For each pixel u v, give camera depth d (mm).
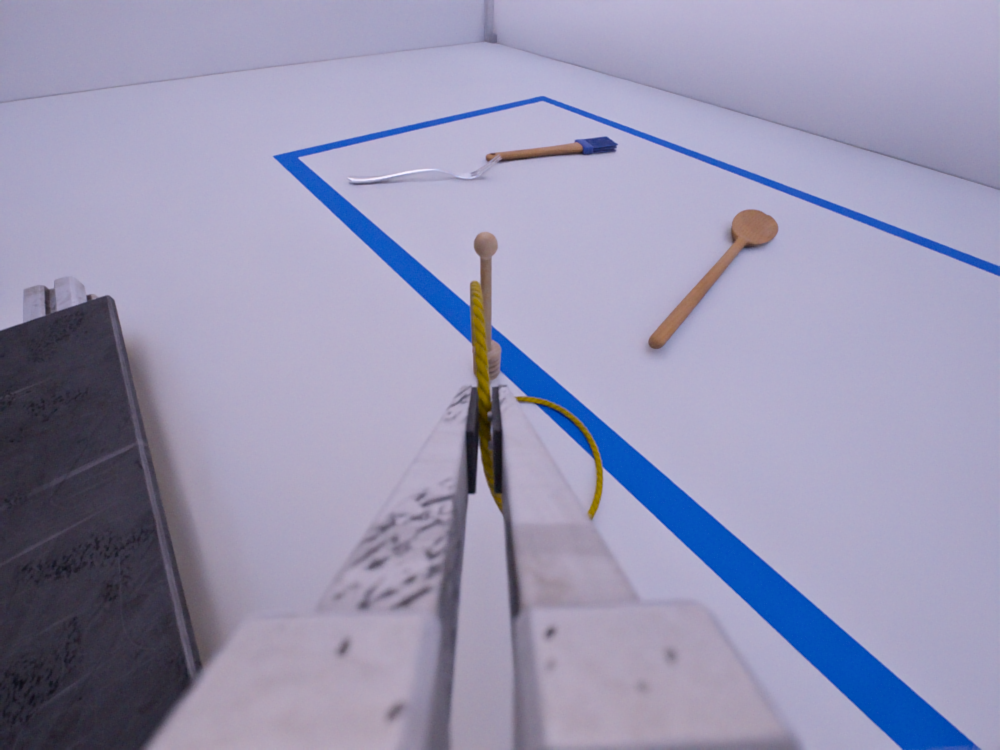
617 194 427
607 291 309
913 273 343
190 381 235
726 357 265
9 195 382
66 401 182
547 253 343
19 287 289
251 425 217
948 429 231
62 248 324
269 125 534
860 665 153
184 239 339
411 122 561
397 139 514
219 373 240
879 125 534
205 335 262
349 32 798
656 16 679
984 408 243
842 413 236
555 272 324
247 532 179
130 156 452
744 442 220
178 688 115
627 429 223
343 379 241
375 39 837
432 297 296
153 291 290
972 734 140
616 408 233
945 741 138
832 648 156
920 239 385
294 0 711
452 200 404
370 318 279
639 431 223
